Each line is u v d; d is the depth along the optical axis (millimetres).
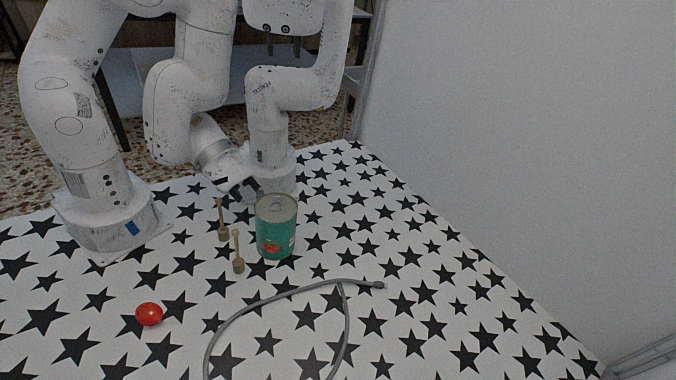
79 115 389
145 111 455
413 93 706
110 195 476
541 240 557
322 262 584
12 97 2235
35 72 397
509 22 499
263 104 538
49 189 1682
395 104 763
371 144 887
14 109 2138
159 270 517
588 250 499
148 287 493
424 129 709
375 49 757
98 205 475
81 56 452
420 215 730
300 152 837
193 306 482
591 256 497
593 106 440
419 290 575
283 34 277
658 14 365
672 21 358
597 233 481
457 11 566
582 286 522
